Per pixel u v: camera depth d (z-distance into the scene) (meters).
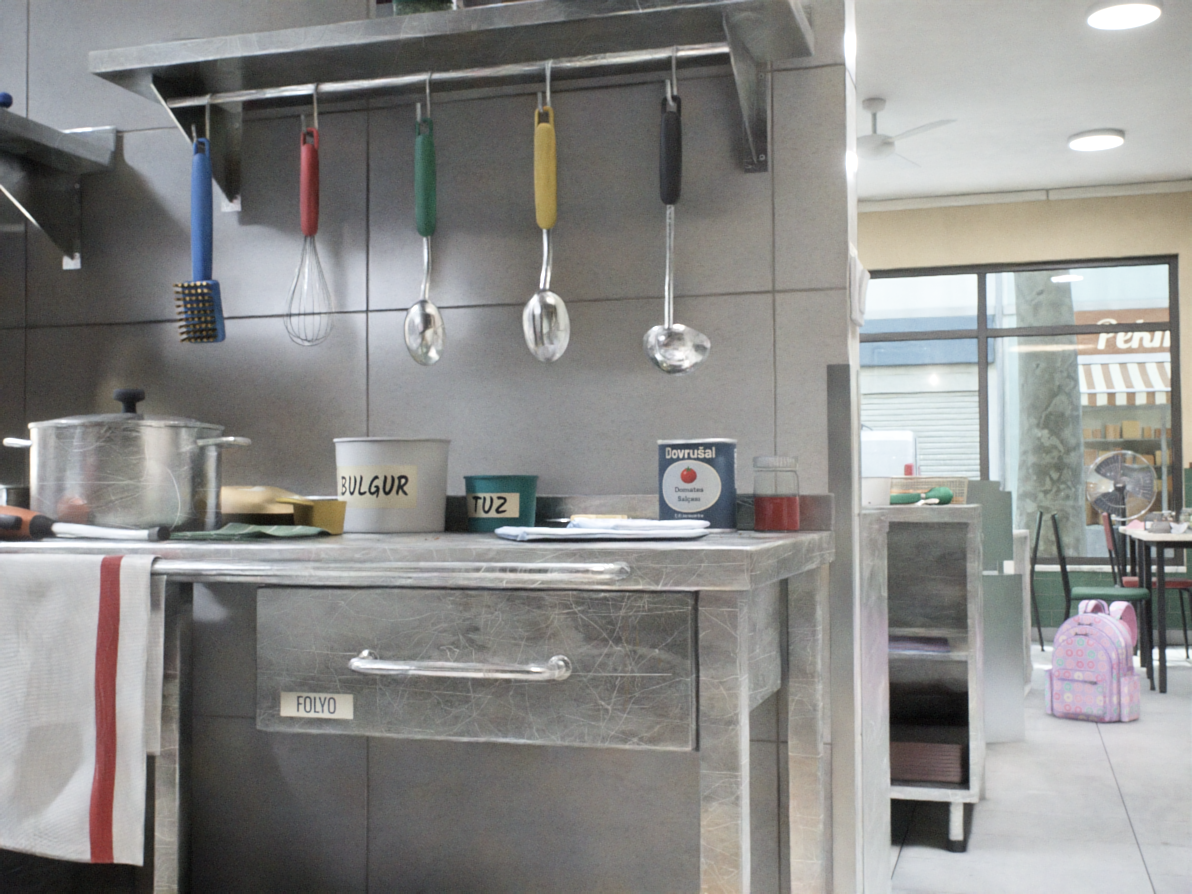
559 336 1.732
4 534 1.531
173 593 2.027
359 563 1.300
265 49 1.820
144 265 2.149
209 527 1.689
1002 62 6.315
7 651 1.400
